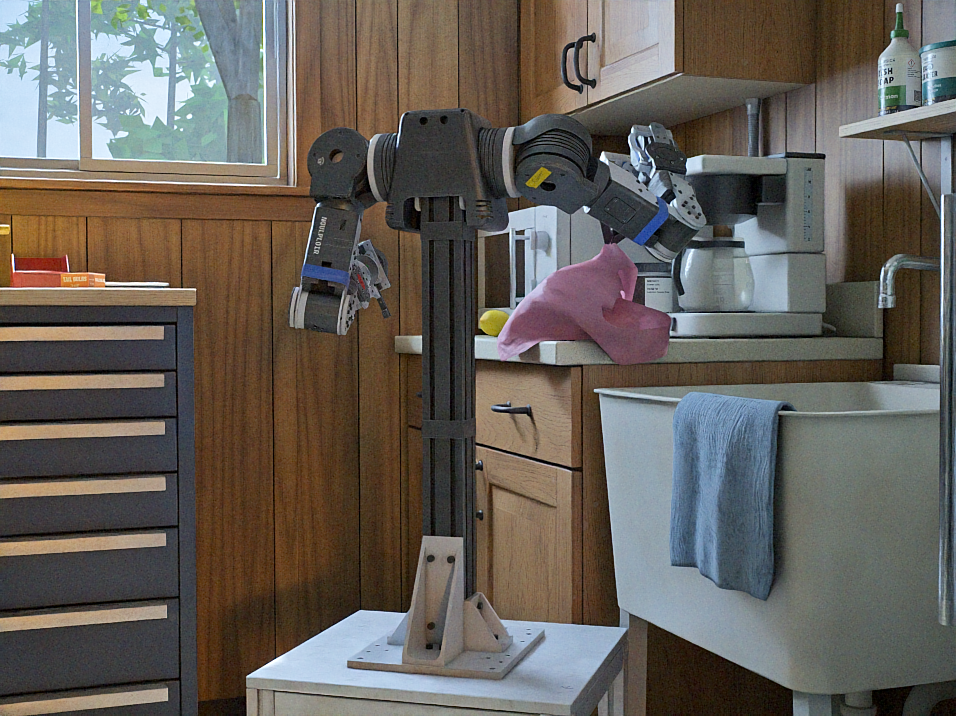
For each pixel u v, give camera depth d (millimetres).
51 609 2244
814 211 2232
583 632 1934
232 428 2850
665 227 1810
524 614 2252
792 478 1493
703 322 2180
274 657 2895
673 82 2421
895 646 1530
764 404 1522
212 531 2841
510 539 2312
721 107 2711
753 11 2384
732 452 1560
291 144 2892
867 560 1505
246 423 2861
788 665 1528
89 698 2236
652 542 1838
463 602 1793
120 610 2250
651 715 2108
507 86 3053
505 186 1759
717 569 1587
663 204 1805
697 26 2344
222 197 2816
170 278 2796
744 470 1546
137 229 2770
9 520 2216
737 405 1573
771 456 1499
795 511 1495
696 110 2748
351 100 2924
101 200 2730
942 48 1920
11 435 2182
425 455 1804
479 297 2938
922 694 1864
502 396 2336
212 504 2839
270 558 2887
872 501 1500
